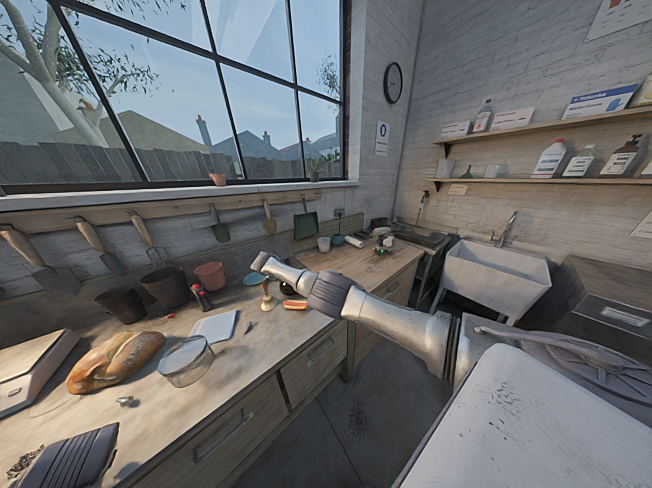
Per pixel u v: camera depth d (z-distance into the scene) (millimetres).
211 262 890
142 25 663
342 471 817
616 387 115
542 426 74
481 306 1686
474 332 182
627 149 835
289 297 827
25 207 513
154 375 508
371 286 899
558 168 1090
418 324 215
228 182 1027
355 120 1374
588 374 124
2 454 366
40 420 417
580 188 1047
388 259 1183
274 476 806
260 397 580
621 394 110
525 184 1222
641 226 929
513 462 65
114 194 618
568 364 131
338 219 1493
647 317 671
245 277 959
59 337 564
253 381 493
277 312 737
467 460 66
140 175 784
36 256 540
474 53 1234
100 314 694
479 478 62
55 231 576
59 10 553
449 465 66
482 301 1194
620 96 818
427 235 1595
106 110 670
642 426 75
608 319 746
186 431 396
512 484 61
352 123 1407
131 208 663
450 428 77
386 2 1143
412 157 1799
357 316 274
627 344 726
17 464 350
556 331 887
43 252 573
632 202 931
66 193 626
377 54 1232
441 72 1411
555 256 1208
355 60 1221
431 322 209
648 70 808
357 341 1035
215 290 888
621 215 967
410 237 1454
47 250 577
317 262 1159
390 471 815
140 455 362
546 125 964
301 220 1193
